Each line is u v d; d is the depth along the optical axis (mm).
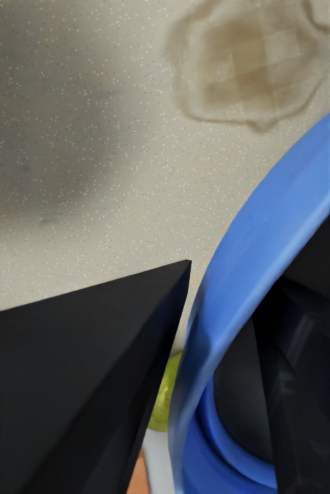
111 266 208
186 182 188
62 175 170
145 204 190
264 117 176
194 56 152
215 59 154
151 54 148
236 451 97
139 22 139
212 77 159
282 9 147
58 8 129
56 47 137
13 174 164
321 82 171
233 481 97
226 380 92
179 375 56
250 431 103
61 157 165
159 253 210
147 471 254
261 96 169
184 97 162
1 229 178
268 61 160
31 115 151
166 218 198
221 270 56
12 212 175
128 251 204
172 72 154
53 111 152
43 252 192
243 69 159
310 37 157
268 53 158
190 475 79
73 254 197
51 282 204
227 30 148
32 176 167
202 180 189
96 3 131
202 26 145
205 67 156
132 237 200
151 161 177
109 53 144
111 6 133
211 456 93
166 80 156
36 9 127
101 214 187
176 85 158
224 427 98
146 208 191
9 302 206
